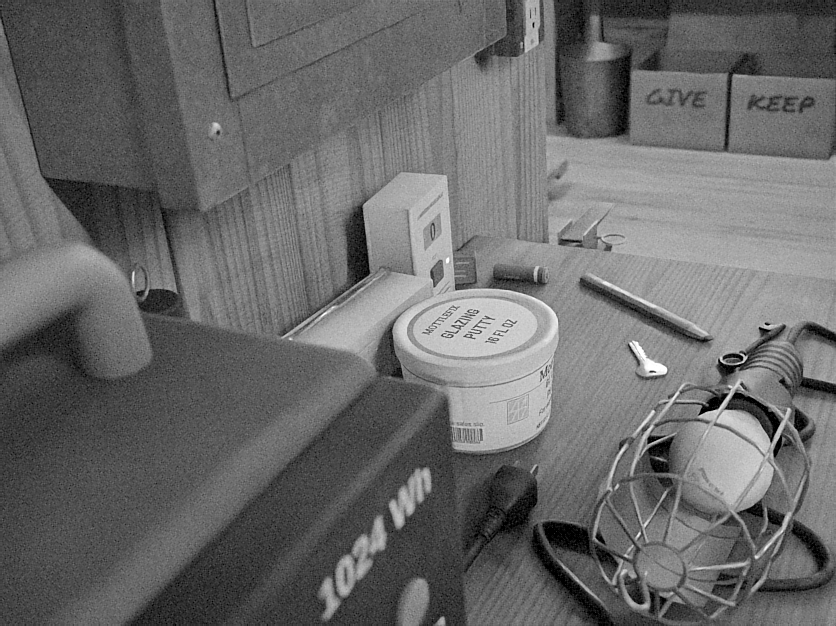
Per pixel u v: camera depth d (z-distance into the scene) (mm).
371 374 370
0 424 346
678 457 588
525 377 689
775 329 824
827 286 894
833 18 3867
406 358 697
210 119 500
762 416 631
